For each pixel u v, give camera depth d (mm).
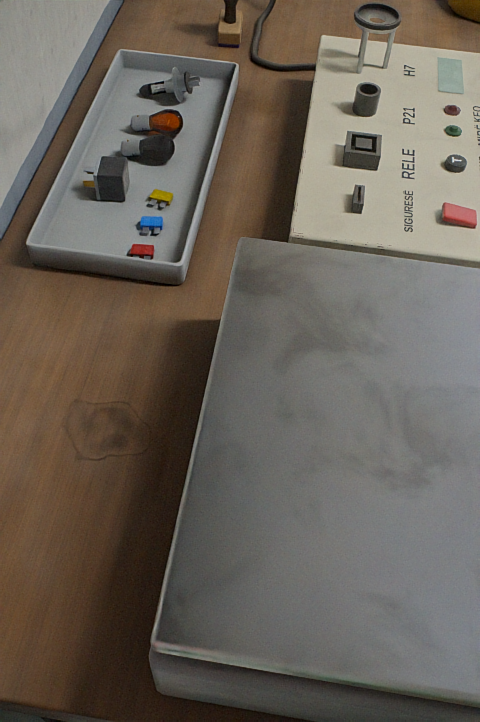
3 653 398
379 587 333
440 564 341
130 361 524
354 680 309
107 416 494
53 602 416
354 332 426
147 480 466
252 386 399
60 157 663
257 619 322
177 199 629
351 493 362
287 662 311
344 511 355
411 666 312
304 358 413
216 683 334
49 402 499
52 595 418
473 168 589
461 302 444
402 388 402
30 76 618
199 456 371
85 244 591
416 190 569
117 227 605
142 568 430
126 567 430
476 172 586
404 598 330
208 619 321
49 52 653
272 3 824
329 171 580
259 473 366
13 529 442
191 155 668
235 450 374
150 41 791
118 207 620
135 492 460
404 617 325
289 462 371
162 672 333
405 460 374
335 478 366
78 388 507
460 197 566
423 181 576
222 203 633
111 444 481
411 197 563
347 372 408
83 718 388
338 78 663
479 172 586
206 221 618
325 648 315
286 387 400
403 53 694
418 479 368
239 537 345
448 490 365
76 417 493
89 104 715
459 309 440
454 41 817
